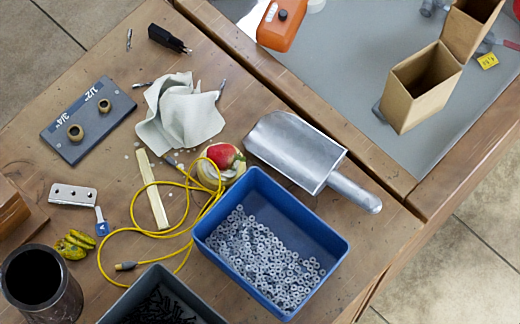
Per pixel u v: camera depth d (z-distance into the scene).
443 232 2.541
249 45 1.687
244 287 1.505
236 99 1.651
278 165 1.596
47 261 1.445
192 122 1.596
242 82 1.663
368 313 2.462
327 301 1.535
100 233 1.562
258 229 1.565
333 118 1.644
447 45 1.666
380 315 2.464
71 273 1.540
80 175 1.598
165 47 1.682
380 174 1.611
